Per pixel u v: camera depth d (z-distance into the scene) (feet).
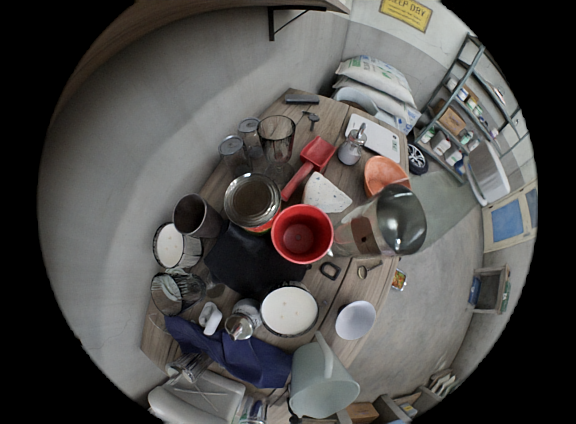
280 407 0.459
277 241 0.848
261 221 0.772
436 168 4.507
